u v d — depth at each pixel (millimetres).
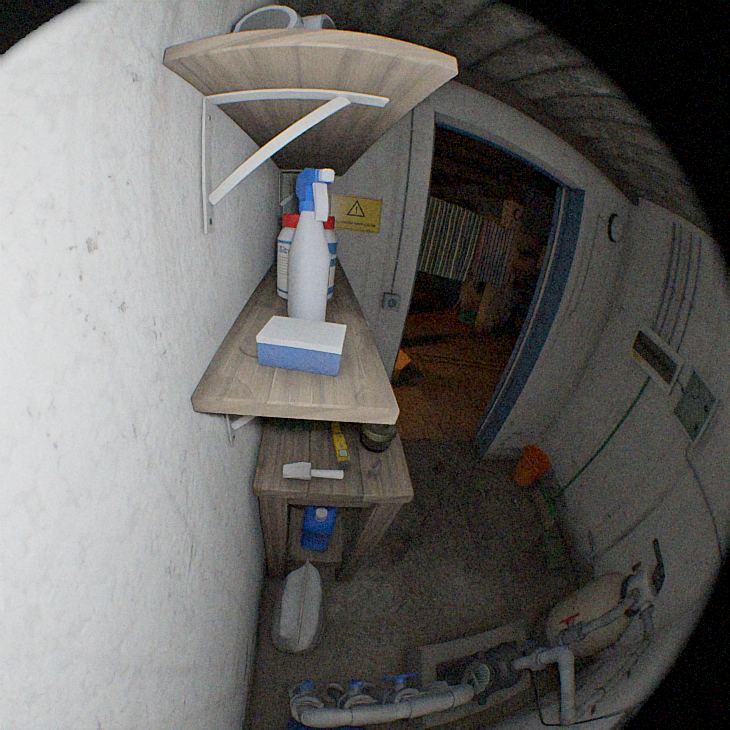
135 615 166
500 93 387
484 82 376
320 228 348
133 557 179
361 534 862
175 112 137
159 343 220
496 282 2510
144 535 201
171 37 63
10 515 74
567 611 665
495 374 2873
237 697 509
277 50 86
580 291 940
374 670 875
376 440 749
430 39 248
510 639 734
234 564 556
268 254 752
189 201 222
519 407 1512
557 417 1521
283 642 737
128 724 99
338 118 242
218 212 308
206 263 303
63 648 81
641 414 724
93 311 131
